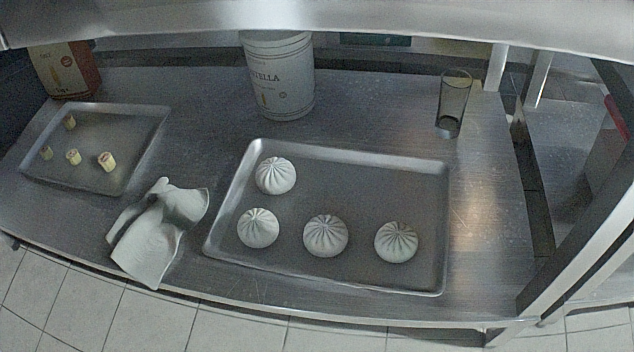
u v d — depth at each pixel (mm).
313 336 705
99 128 881
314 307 558
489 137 794
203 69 1031
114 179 757
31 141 865
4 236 775
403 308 548
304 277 577
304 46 752
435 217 662
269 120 865
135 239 631
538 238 821
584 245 351
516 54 987
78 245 635
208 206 704
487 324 520
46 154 790
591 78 937
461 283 568
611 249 439
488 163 743
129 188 739
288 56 741
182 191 697
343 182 731
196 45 1091
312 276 576
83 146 833
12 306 698
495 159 749
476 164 743
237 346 690
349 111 873
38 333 658
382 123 841
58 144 847
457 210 670
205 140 830
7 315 676
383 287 556
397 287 568
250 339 702
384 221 664
